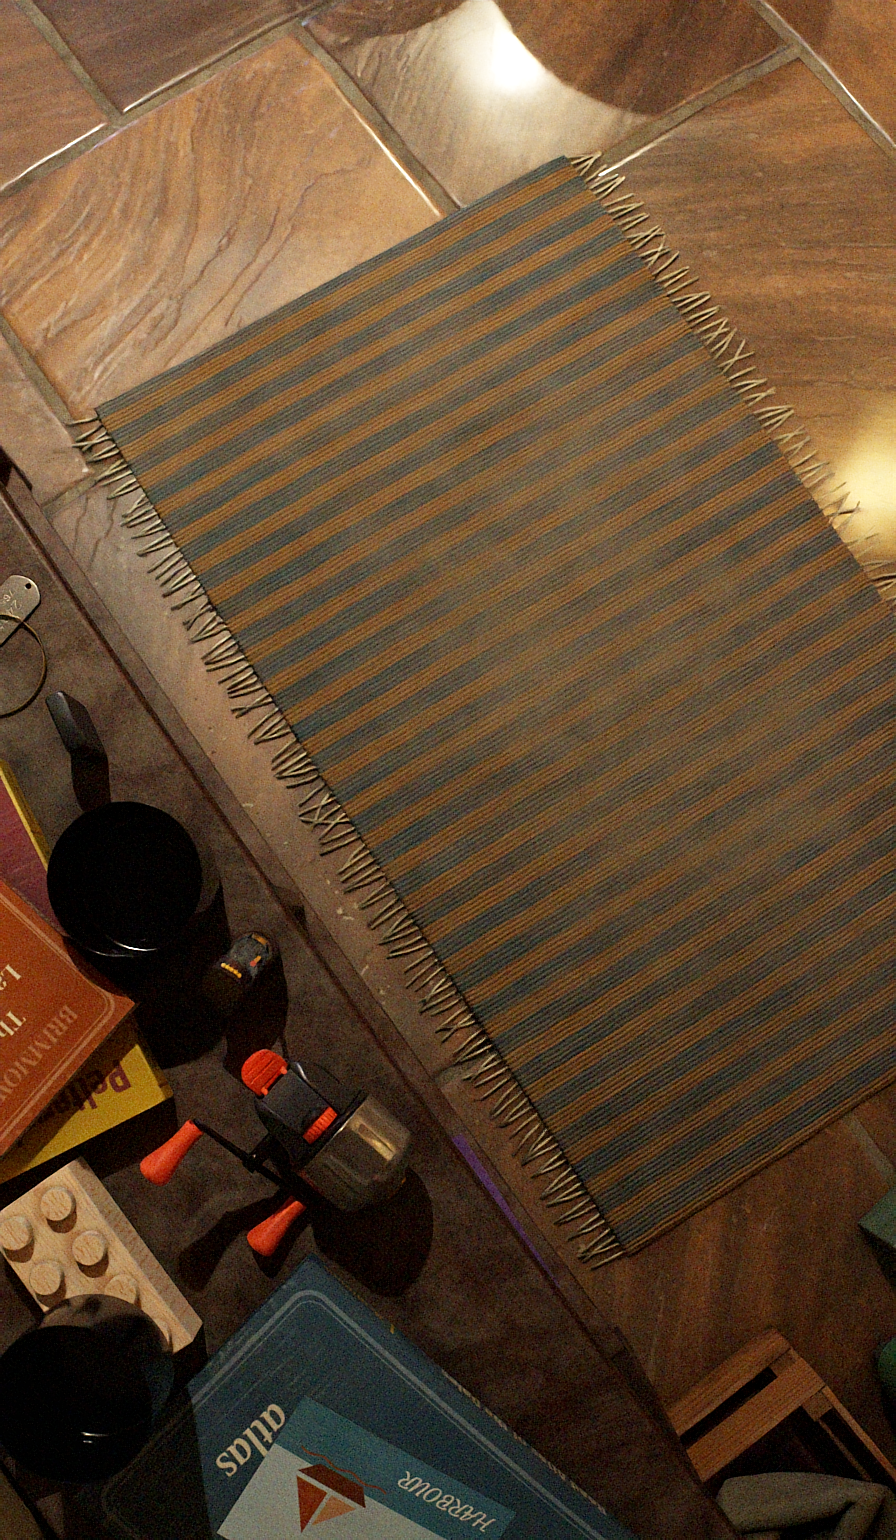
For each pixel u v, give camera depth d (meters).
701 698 1.661
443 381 1.720
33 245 1.753
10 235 1.755
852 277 1.755
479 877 1.623
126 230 1.756
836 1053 1.597
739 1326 1.554
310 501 1.693
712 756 1.651
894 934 1.616
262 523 1.690
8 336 1.737
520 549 1.687
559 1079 1.588
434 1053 1.601
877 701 1.662
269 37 1.808
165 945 0.757
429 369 1.722
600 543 1.689
